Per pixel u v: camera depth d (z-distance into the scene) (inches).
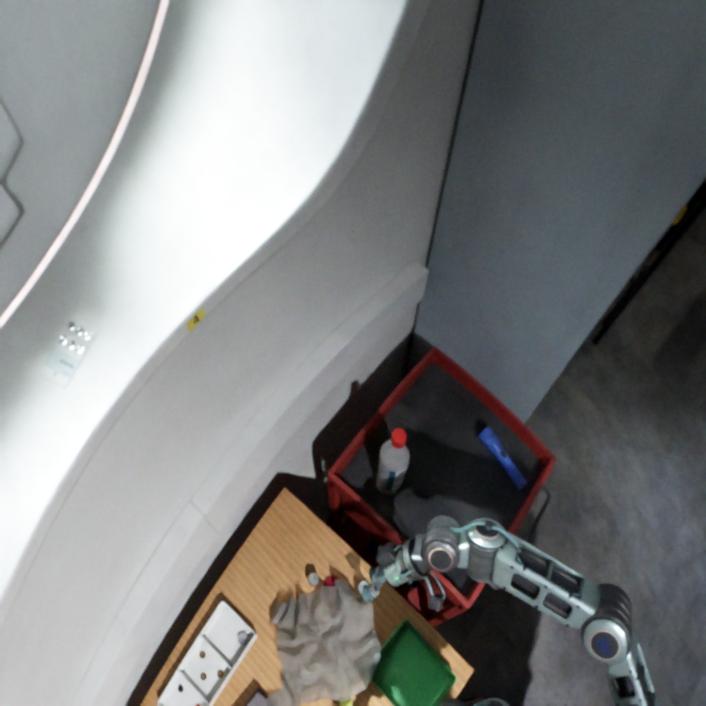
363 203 18.65
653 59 17.37
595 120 18.54
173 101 14.52
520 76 19.29
